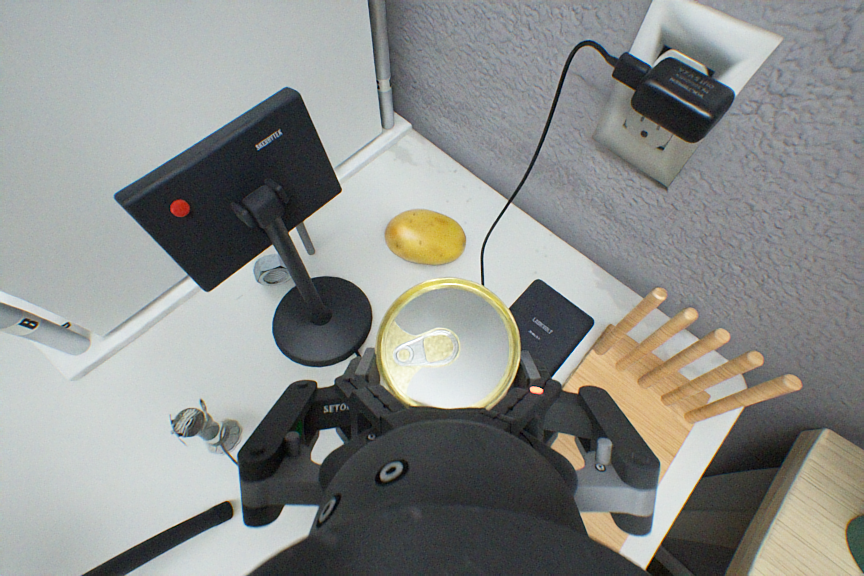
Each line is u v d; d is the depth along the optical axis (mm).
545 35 349
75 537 352
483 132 472
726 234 353
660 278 434
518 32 364
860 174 274
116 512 357
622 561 74
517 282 454
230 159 253
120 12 266
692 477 381
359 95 446
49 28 254
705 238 369
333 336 410
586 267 464
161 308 419
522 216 489
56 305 349
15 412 388
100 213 326
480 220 485
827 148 274
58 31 256
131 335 408
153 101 304
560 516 102
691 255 390
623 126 349
